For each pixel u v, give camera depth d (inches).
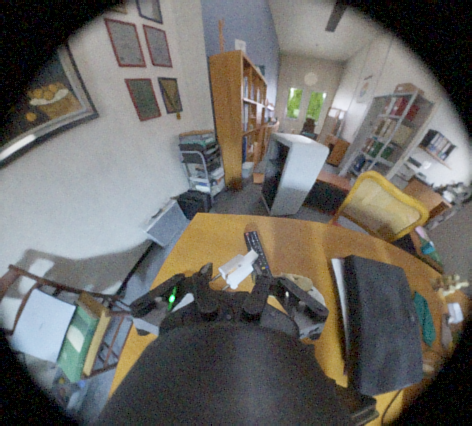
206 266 5.19
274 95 127.12
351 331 5.76
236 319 2.10
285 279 3.96
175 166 43.29
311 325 1.97
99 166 18.55
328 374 4.56
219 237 13.43
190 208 49.32
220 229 14.18
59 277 13.01
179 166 45.34
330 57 58.98
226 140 45.33
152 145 30.25
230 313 2.28
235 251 12.24
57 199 11.70
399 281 6.00
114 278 29.07
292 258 11.49
